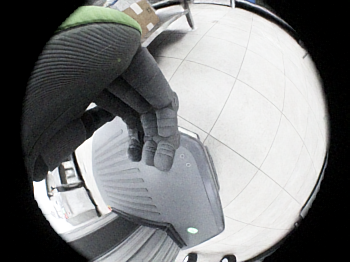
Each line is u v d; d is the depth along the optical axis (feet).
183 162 0.401
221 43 1.045
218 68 1.095
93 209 2.519
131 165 0.520
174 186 0.410
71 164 3.951
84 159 3.197
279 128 0.712
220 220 0.300
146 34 0.865
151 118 0.228
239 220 0.773
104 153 0.658
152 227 0.388
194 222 0.350
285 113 0.646
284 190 0.476
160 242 0.251
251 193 0.811
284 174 0.567
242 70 0.947
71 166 3.844
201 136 1.170
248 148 0.924
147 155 0.208
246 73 0.924
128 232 0.311
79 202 2.030
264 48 0.655
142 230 0.356
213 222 0.310
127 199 0.548
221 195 0.997
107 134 0.645
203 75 1.182
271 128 0.782
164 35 1.546
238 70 0.974
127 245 0.173
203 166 0.371
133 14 0.420
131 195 0.526
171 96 0.173
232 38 0.940
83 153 3.248
